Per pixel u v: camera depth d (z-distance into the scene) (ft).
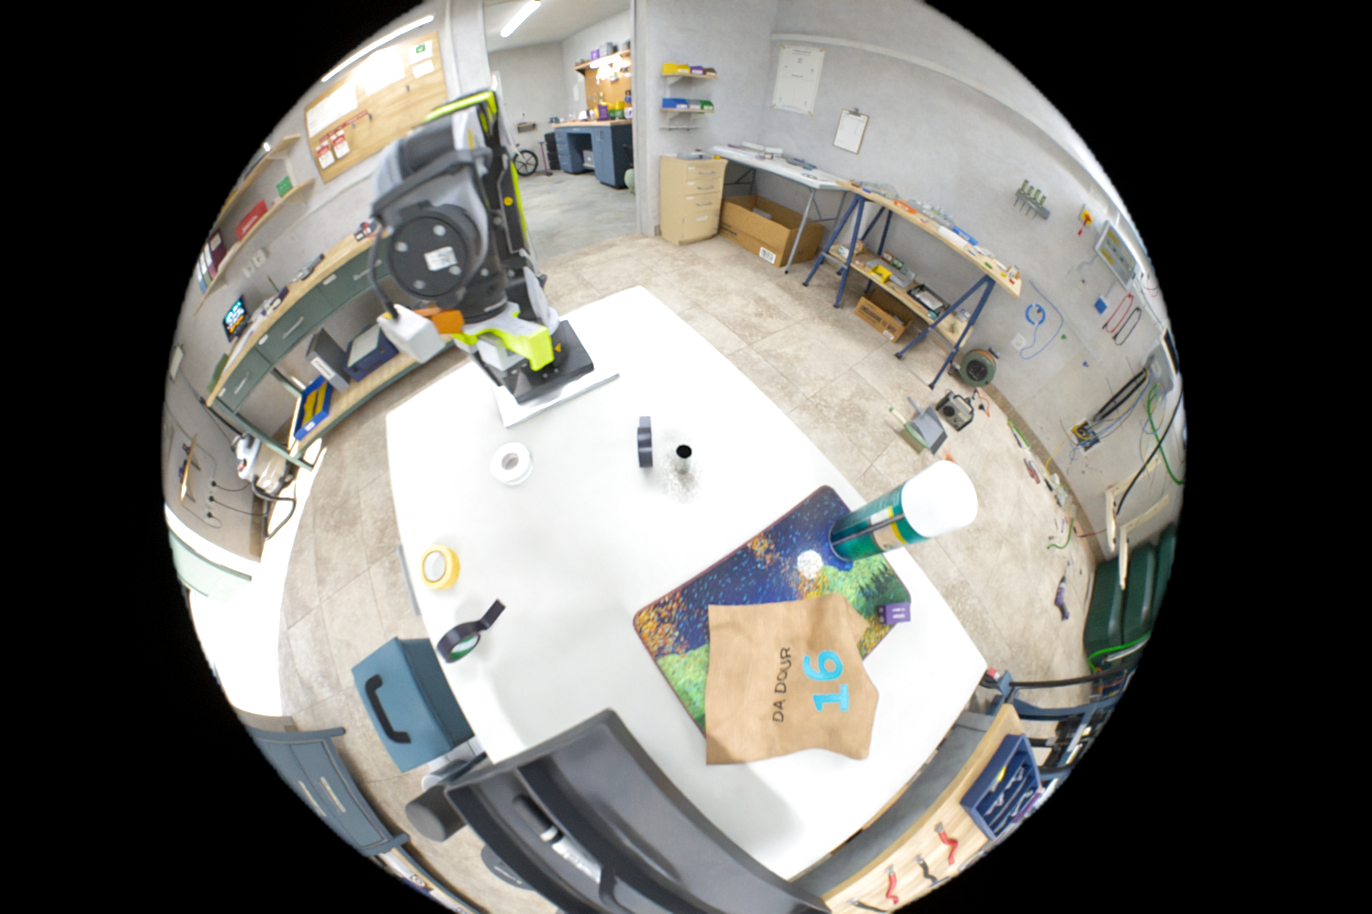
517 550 1.107
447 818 0.435
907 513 0.708
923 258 4.829
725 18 2.500
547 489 1.243
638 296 1.930
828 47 2.618
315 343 2.990
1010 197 2.366
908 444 4.196
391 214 0.386
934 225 3.429
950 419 4.412
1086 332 2.238
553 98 9.923
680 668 0.916
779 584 1.068
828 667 0.820
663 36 2.736
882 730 0.752
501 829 0.374
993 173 2.343
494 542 1.116
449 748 0.801
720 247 7.060
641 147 5.165
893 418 4.443
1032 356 3.544
